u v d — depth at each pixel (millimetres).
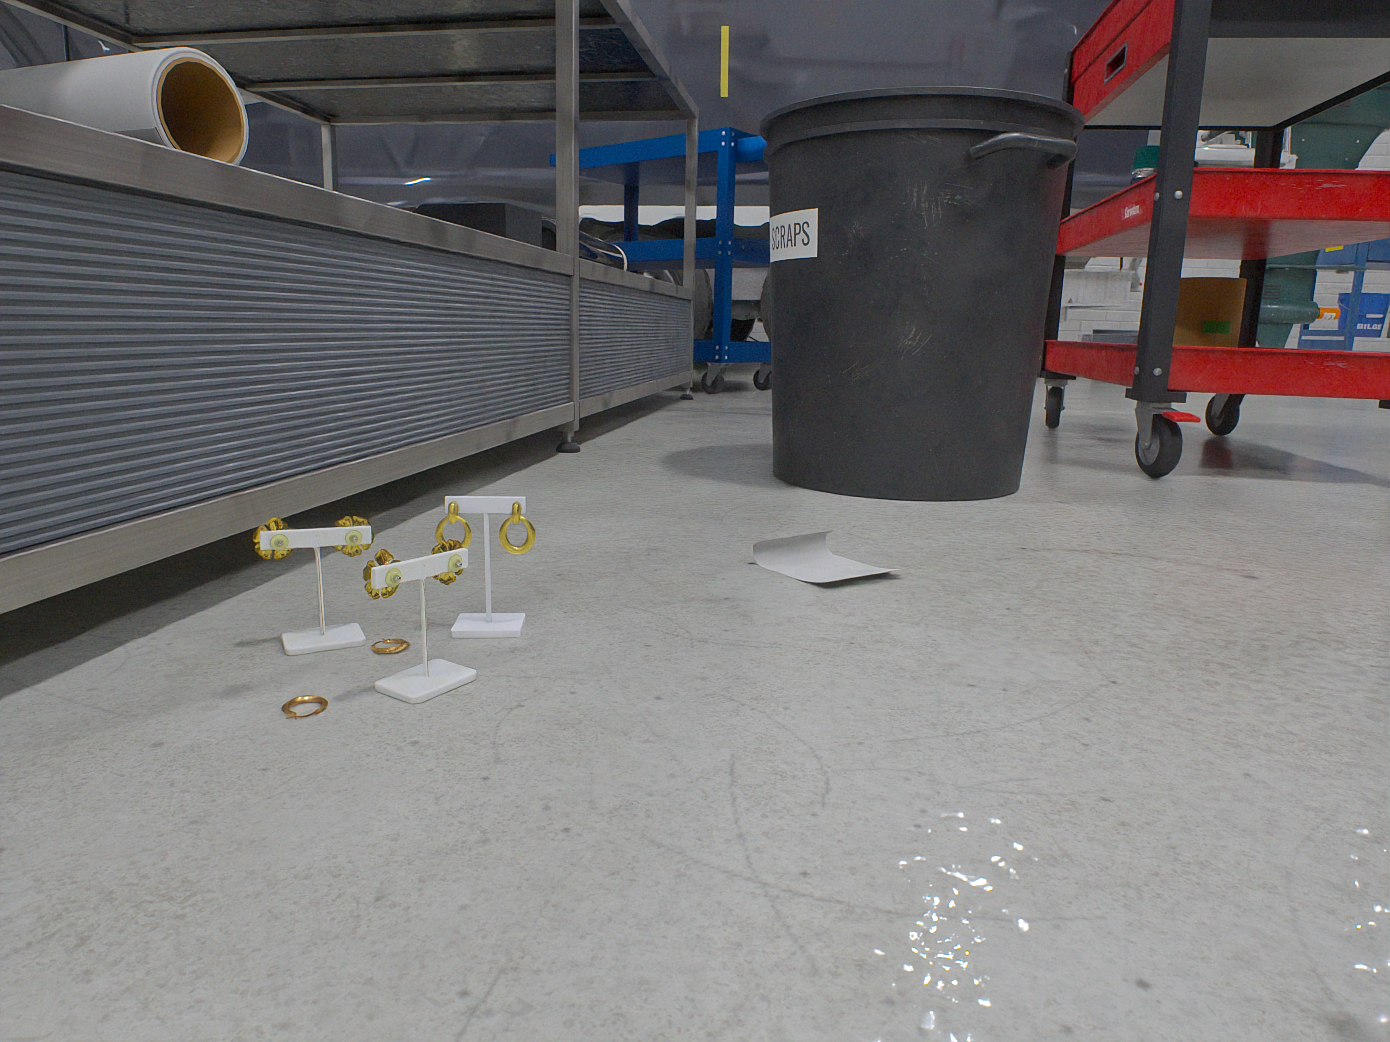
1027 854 369
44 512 494
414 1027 270
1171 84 1283
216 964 293
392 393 885
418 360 937
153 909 319
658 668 563
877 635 634
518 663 565
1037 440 1842
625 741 463
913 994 289
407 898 331
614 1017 276
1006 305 1099
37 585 485
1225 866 362
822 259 1121
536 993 285
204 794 399
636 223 3433
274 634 605
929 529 980
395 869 349
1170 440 1338
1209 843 379
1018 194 1065
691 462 1422
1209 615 697
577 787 415
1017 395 1153
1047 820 396
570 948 307
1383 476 1468
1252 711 516
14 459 474
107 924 310
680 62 3660
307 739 455
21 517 480
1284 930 322
